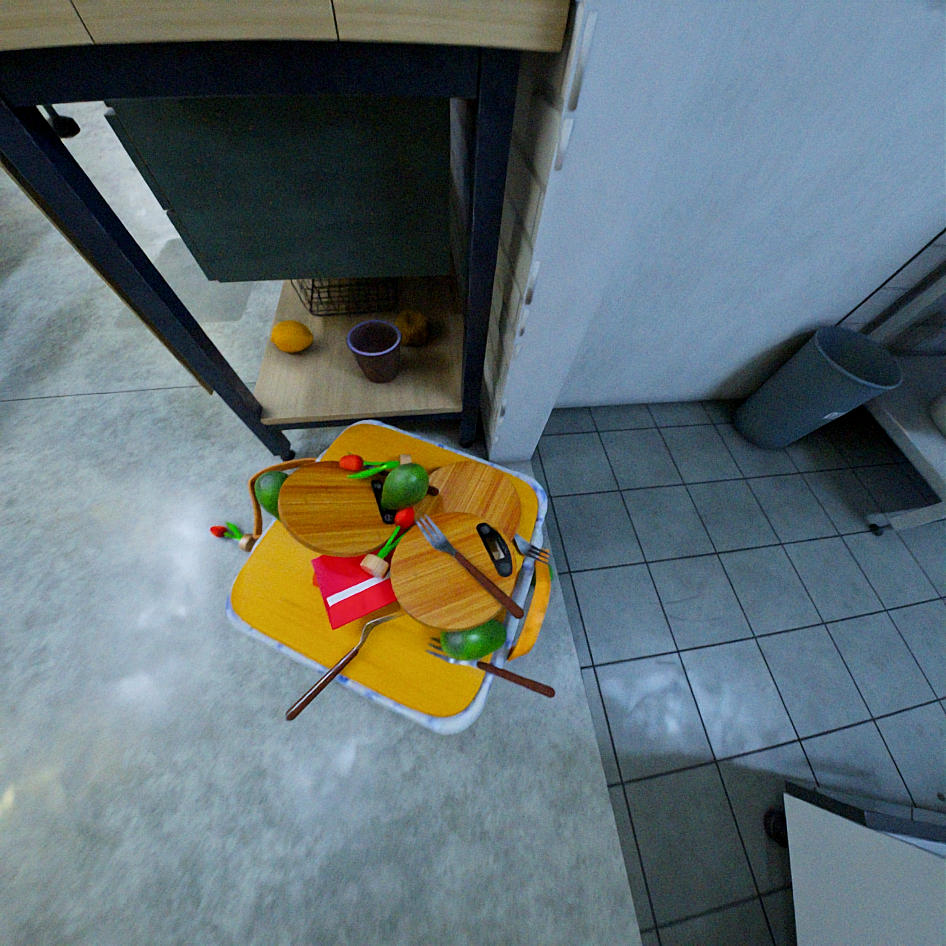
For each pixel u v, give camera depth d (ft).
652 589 2.438
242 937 1.492
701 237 1.884
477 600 1.362
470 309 1.717
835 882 1.291
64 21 0.713
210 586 2.286
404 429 3.027
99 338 3.412
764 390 2.926
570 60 0.881
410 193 1.851
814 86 1.311
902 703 2.122
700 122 1.407
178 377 3.195
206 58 0.874
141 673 2.008
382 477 1.906
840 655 2.263
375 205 1.883
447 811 1.783
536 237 1.273
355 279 3.135
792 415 2.736
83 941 1.432
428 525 1.615
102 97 0.903
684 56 0.859
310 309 2.875
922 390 2.755
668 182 1.614
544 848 1.724
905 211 1.825
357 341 2.371
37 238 4.329
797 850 1.474
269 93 0.957
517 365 1.882
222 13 0.750
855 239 1.968
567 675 2.142
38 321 3.506
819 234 1.922
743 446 3.144
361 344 2.421
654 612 2.358
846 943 1.183
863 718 2.073
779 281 2.204
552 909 1.605
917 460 2.427
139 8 0.720
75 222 1.151
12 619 2.097
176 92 0.923
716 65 1.242
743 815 1.815
